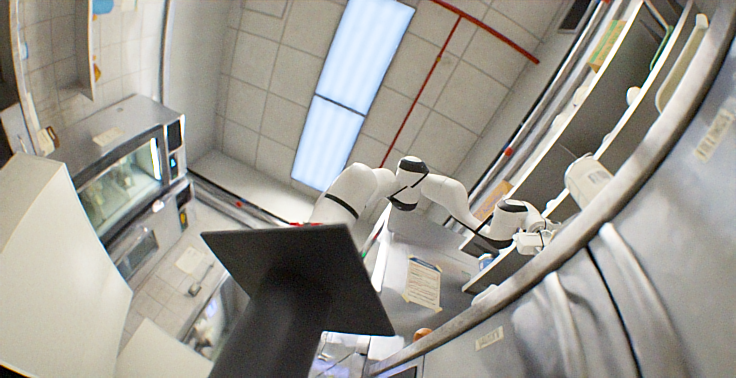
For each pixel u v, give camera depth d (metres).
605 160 0.708
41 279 0.397
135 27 1.215
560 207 0.860
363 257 1.757
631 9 0.804
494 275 1.139
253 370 0.283
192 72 2.187
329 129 2.798
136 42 1.308
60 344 0.428
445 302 1.271
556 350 0.257
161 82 1.810
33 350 0.267
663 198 0.188
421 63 2.262
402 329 1.060
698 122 0.145
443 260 1.516
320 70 2.477
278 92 2.695
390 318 1.083
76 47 0.794
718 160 0.115
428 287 1.307
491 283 1.176
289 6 2.114
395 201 0.973
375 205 3.352
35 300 0.345
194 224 2.379
